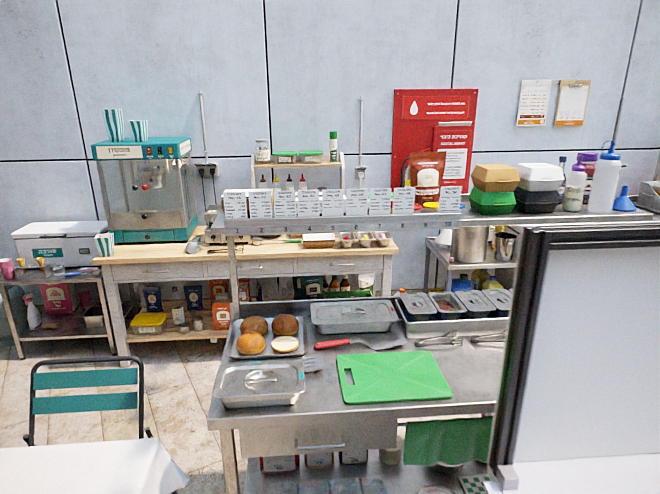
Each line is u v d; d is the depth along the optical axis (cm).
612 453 113.4
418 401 134.0
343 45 312.3
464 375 145.9
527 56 324.7
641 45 328.5
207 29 302.2
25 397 277.7
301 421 130.1
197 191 338.6
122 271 283.6
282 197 140.7
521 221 152.1
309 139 332.2
